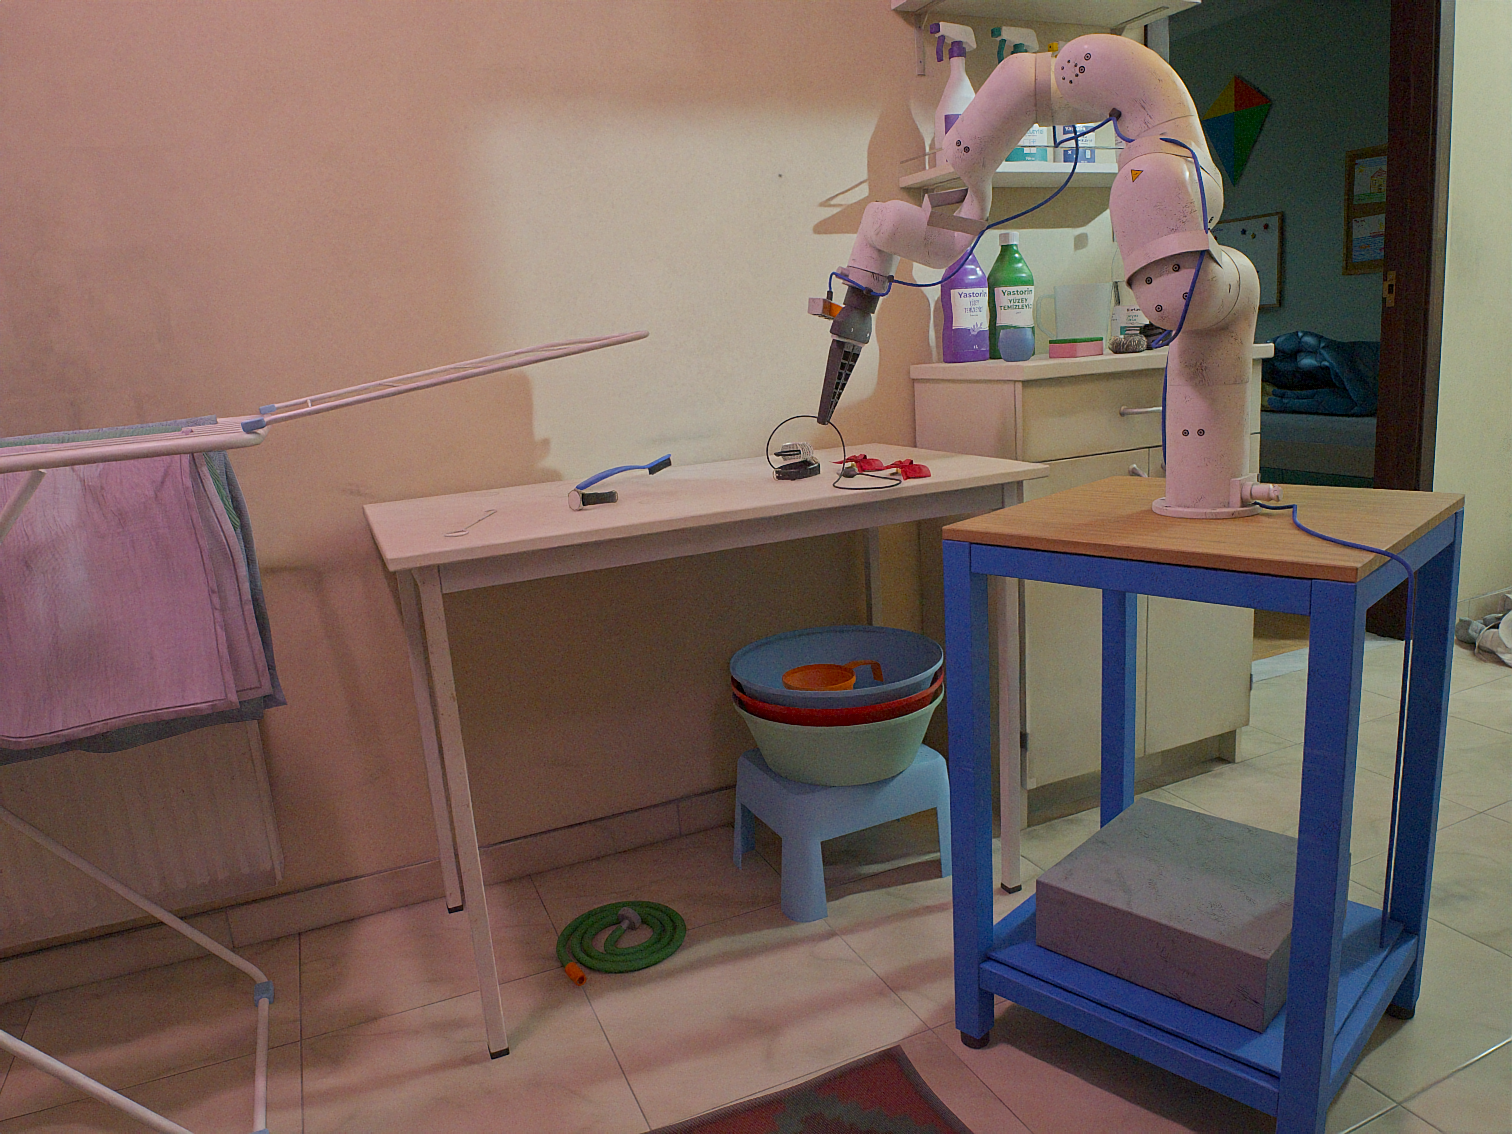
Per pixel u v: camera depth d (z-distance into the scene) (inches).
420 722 70.23
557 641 76.27
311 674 69.75
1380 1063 51.68
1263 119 211.92
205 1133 52.81
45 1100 55.77
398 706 72.45
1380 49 186.84
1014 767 68.93
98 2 58.43
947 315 80.38
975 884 53.11
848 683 70.57
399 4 64.84
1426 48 102.81
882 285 62.11
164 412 63.58
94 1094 45.46
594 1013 61.17
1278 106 208.66
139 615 48.36
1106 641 63.10
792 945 66.68
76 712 46.68
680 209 74.40
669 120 72.97
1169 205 43.63
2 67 57.13
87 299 60.87
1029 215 86.20
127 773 62.74
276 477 66.81
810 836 68.65
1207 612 82.60
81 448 44.14
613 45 70.54
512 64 68.18
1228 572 40.68
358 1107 54.25
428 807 74.52
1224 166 222.89
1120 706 63.28
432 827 74.88
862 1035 57.49
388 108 65.67
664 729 80.91
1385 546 39.86
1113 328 88.20
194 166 61.92
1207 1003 48.00
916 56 79.50
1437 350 109.21
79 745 56.19
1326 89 198.24
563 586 75.74
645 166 72.87
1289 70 204.93
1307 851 40.44
